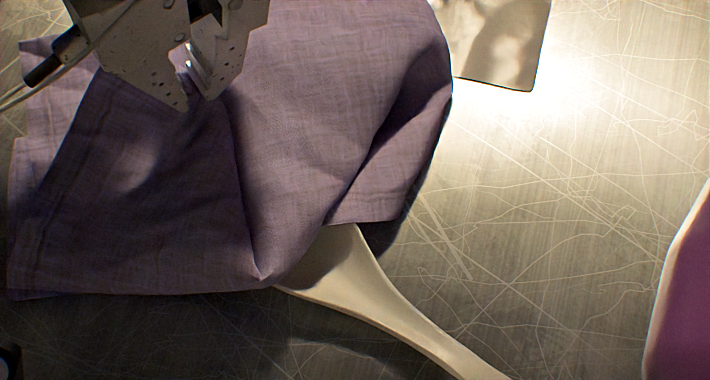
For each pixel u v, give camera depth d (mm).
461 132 470
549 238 446
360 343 426
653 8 499
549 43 491
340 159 433
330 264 439
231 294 437
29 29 499
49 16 502
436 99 469
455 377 419
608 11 498
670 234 446
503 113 474
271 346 426
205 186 419
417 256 443
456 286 437
